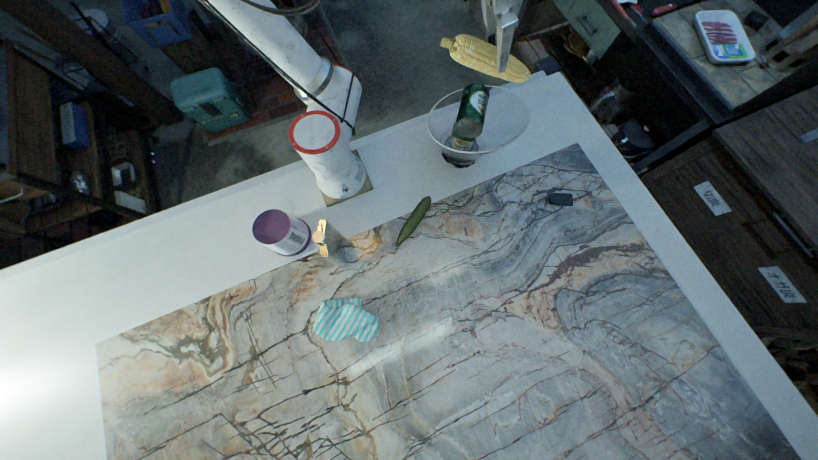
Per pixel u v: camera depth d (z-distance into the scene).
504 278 0.726
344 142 0.627
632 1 1.147
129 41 1.999
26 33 1.470
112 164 1.686
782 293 1.029
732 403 0.648
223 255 0.737
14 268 0.724
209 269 0.726
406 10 2.249
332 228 0.638
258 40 0.495
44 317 0.688
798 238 0.933
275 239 0.638
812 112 1.023
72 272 0.720
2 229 1.101
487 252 0.746
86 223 1.698
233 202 0.781
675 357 0.675
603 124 1.678
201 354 0.666
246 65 2.054
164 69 2.049
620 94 1.470
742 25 1.085
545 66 1.770
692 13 1.102
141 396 0.639
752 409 0.645
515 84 0.916
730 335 0.692
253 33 0.483
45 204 1.315
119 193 1.479
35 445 0.611
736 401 0.649
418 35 2.173
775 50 1.000
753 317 1.155
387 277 0.723
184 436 0.617
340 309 0.691
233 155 1.848
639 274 0.733
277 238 0.639
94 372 0.653
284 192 0.791
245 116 1.869
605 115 1.613
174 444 0.613
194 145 1.866
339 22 2.204
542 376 0.659
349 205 0.782
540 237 0.759
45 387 0.644
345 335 0.675
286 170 0.815
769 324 1.111
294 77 0.568
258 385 0.648
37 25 1.245
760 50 1.044
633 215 0.782
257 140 1.883
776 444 0.625
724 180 1.060
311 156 0.585
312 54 0.566
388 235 0.756
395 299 0.707
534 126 0.865
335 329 0.675
